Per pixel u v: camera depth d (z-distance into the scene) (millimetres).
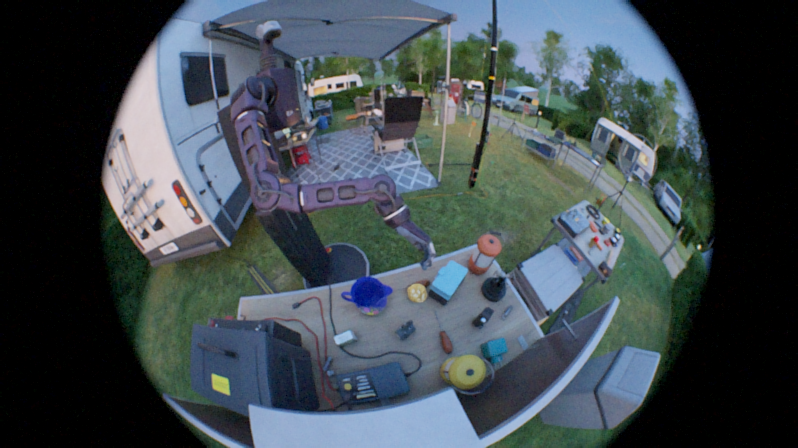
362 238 1693
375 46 2418
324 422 89
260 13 437
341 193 347
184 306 678
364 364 373
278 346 251
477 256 556
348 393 269
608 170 4020
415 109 2126
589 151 5751
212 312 822
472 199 2162
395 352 403
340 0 673
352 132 4605
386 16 1106
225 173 1078
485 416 120
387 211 364
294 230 776
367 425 96
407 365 377
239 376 130
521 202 2102
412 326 428
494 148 3697
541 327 935
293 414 86
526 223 1807
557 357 171
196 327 158
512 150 3724
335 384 313
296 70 2944
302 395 217
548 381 119
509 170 2840
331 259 1215
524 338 396
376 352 405
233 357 157
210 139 804
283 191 307
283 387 181
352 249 1292
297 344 347
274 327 286
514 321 449
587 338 141
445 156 3153
